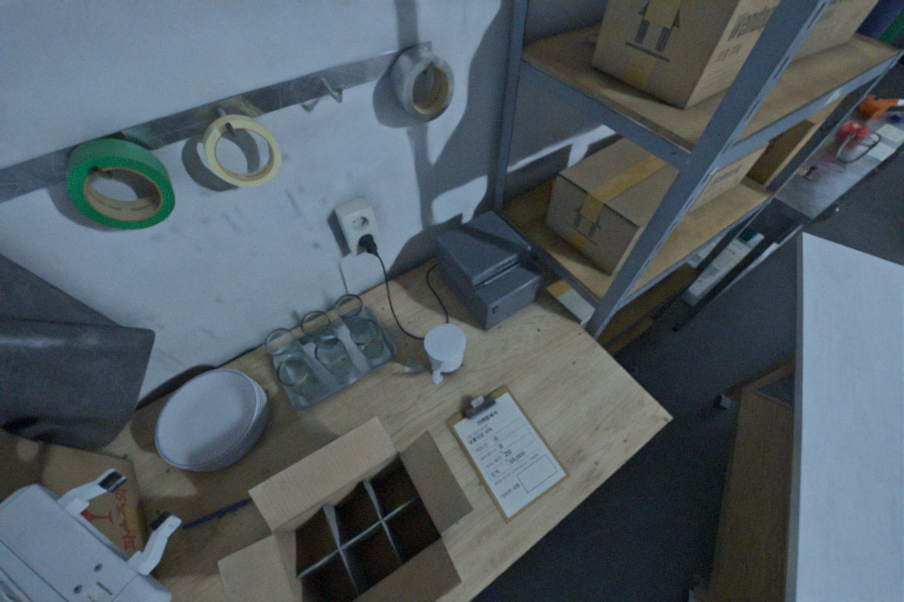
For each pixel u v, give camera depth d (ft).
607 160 2.781
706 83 1.697
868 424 2.168
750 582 3.570
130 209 1.562
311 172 2.087
